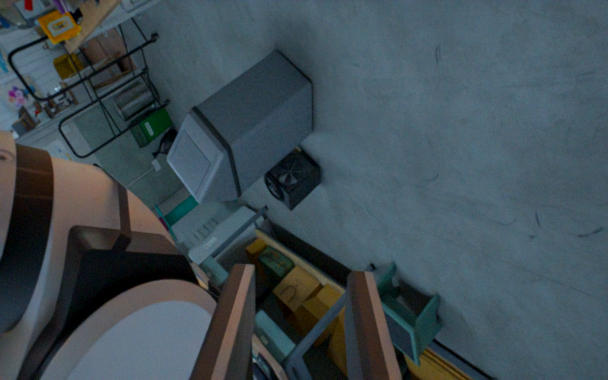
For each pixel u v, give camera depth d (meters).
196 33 3.385
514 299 1.818
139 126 5.699
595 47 1.111
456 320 2.284
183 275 0.176
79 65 9.688
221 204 5.229
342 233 2.959
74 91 6.537
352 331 0.121
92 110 5.634
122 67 7.026
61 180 0.172
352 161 2.340
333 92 2.153
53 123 5.419
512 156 1.455
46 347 0.149
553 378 1.887
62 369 0.143
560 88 1.219
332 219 2.982
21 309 0.163
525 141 1.386
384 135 1.976
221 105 2.186
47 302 0.156
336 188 2.678
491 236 1.734
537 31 1.191
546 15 1.156
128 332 0.153
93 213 0.172
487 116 1.454
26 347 0.155
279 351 2.568
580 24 1.110
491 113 1.435
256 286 4.395
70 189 0.171
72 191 0.171
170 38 4.031
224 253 4.155
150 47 4.835
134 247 0.163
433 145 1.739
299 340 3.684
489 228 1.720
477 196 1.682
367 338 0.108
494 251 1.765
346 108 2.127
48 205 0.163
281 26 2.259
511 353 2.033
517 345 1.965
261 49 2.584
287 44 2.299
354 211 2.630
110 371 0.152
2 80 9.488
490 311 1.997
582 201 1.342
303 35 2.126
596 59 1.122
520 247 1.638
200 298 0.174
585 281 1.489
